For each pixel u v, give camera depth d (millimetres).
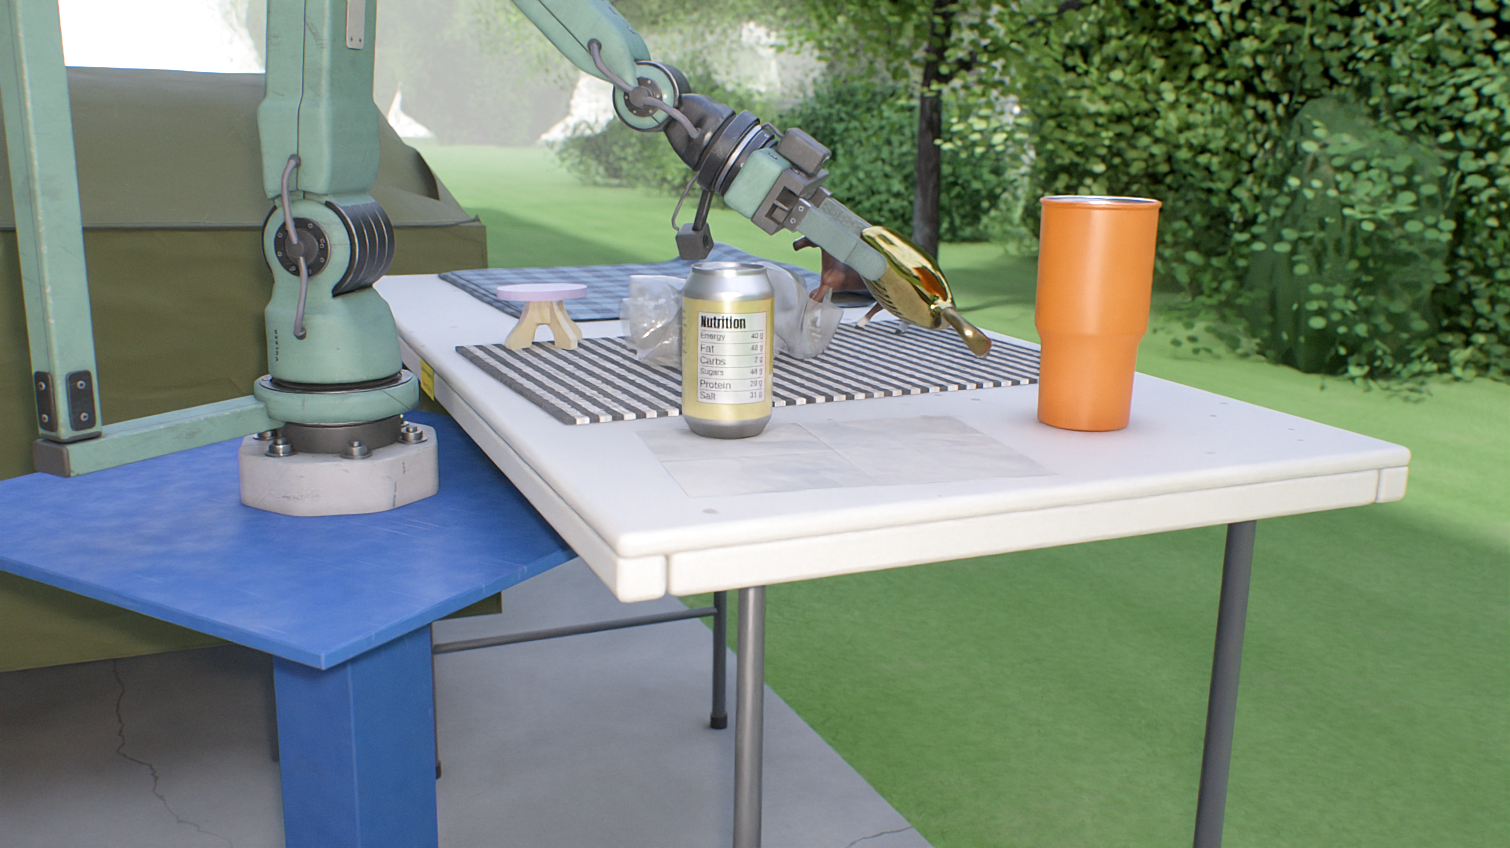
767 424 1005
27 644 1776
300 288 1089
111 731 2098
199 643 1865
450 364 1217
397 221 1892
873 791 1956
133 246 1757
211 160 1848
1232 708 1020
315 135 1066
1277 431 1015
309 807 1220
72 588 954
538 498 904
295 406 1100
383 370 1135
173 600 913
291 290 1108
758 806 868
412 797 1247
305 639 851
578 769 2005
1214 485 904
